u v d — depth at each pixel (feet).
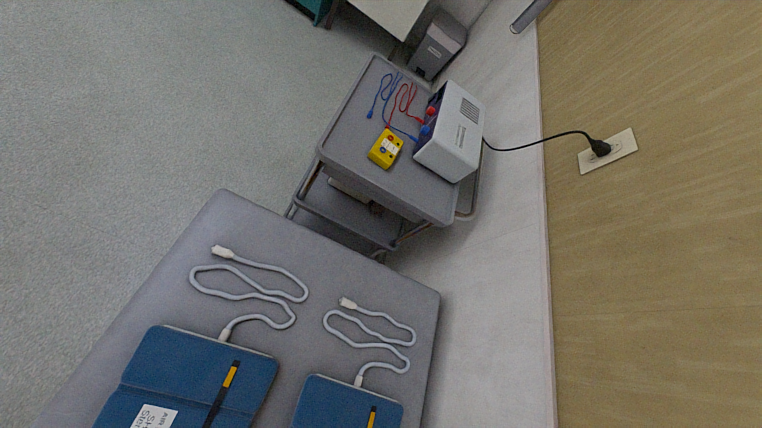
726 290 1.201
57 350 2.940
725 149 1.441
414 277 3.583
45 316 2.993
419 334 2.418
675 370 1.217
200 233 1.947
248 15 5.955
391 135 2.660
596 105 2.350
